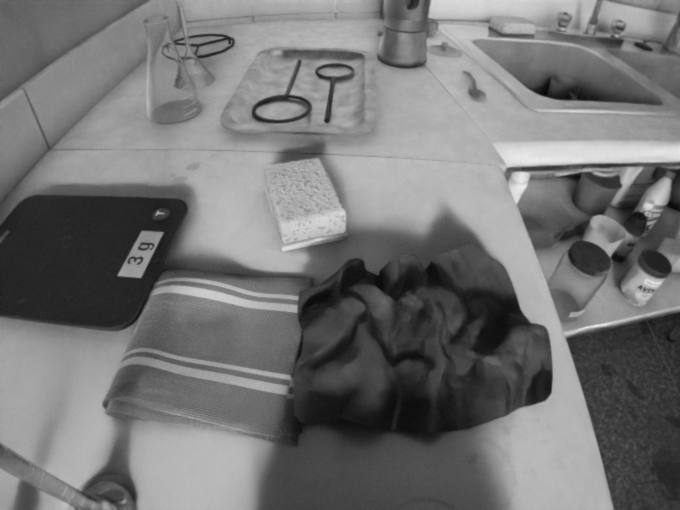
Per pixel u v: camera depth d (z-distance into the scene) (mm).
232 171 499
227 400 285
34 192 469
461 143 558
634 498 974
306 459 265
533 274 387
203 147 538
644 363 1292
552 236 1275
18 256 366
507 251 409
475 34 932
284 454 267
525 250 411
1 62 439
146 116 605
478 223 439
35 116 502
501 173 513
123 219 407
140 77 720
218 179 487
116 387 275
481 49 935
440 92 678
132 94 666
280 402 287
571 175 1524
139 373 285
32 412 275
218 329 331
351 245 411
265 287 363
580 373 1275
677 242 1103
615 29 982
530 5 1014
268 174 434
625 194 1346
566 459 261
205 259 394
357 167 508
